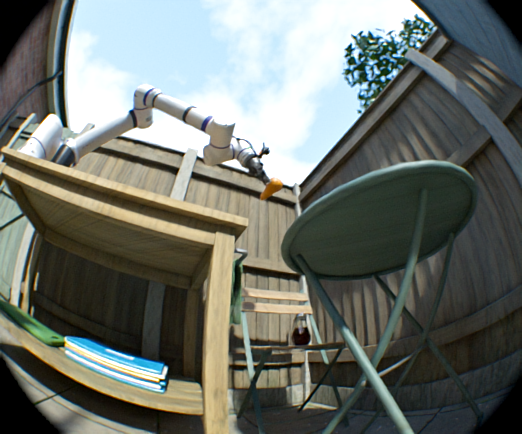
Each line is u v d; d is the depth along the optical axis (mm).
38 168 394
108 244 842
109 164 1316
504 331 252
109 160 1328
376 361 279
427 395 418
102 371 383
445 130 741
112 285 967
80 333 694
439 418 239
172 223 598
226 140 886
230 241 652
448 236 533
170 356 893
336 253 582
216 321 507
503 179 418
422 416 332
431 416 290
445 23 422
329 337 1160
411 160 949
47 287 684
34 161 373
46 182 412
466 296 507
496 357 223
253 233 1617
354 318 1051
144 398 339
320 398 957
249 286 1383
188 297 1051
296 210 1897
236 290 797
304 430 554
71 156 571
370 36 2498
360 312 1024
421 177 325
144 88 869
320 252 573
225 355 465
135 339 849
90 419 205
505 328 254
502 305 301
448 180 324
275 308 1055
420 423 286
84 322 725
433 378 460
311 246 542
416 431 245
